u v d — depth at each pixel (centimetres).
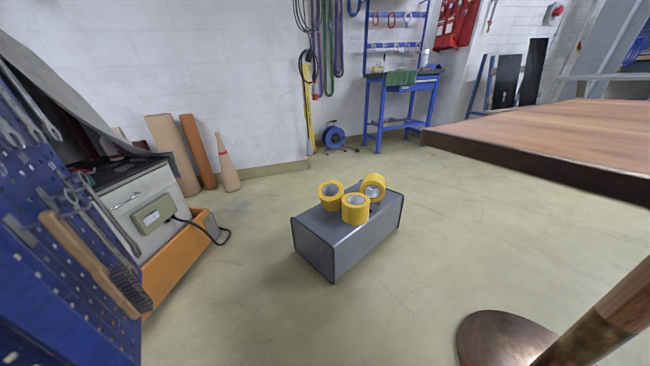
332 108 257.0
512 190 155.0
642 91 308.7
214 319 82.8
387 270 98.6
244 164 194.9
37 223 29.8
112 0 125.0
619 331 41.9
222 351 72.8
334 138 245.0
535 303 81.1
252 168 198.7
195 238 107.5
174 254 94.6
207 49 148.0
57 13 121.6
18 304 24.3
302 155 206.8
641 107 44.5
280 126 187.5
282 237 123.5
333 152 256.3
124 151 102.5
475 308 80.7
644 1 180.8
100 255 46.8
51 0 118.7
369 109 271.0
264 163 199.9
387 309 82.4
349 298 87.3
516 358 65.1
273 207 153.3
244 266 105.8
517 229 118.1
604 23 186.5
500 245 108.3
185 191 170.9
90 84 139.8
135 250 56.6
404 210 140.5
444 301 83.9
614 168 20.6
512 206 137.5
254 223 137.3
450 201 146.9
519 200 143.1
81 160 100.3
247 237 125.4
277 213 146.1
